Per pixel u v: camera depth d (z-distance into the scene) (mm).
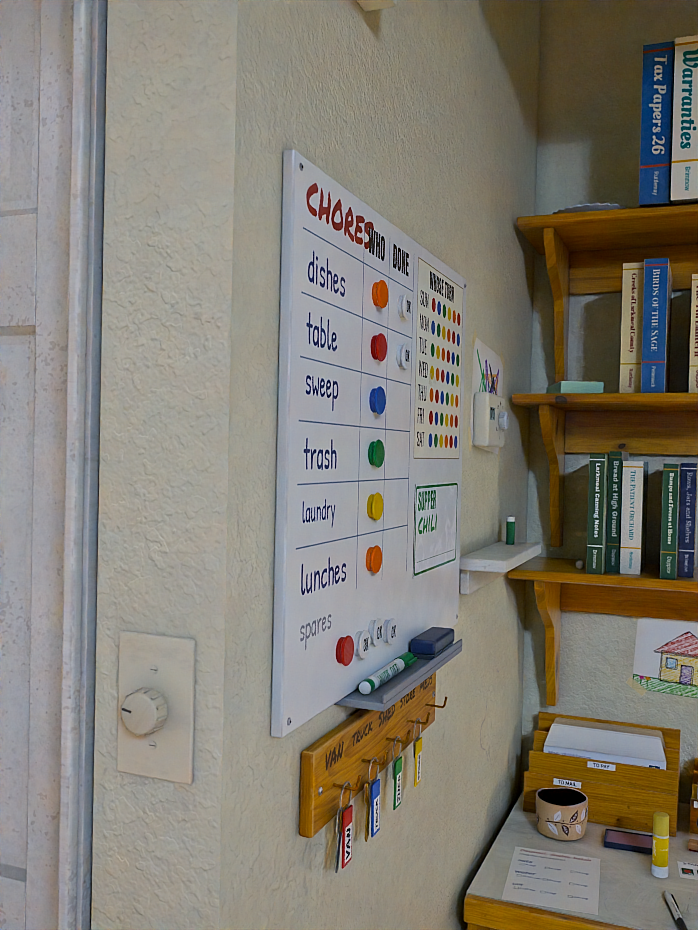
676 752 1658
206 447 690
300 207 762
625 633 1775
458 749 1366
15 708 881
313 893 860
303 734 827
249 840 733
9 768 883
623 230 1618
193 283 693
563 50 1812
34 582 860
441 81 1183
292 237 750
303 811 816
